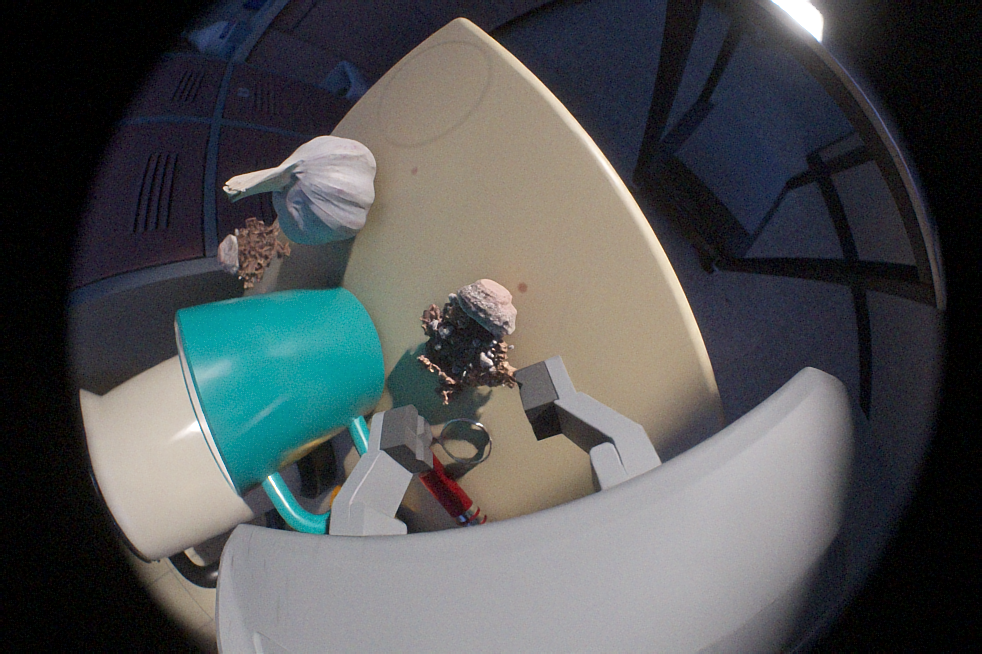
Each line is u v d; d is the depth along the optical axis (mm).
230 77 175
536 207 99
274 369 77
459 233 111
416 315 126
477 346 108
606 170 88
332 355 104
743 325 786
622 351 100
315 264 146
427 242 117
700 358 90
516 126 94
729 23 392
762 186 438
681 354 92
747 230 487
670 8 103
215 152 174
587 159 89
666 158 599
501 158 99
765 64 414
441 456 141
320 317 106
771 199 436
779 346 734
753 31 343
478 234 109
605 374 104
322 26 364
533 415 76
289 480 149
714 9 384
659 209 821
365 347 123
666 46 165
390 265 126
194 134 133
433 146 106
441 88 99
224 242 102
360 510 59
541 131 91
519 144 95
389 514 74
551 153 92
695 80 614
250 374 68
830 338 612
